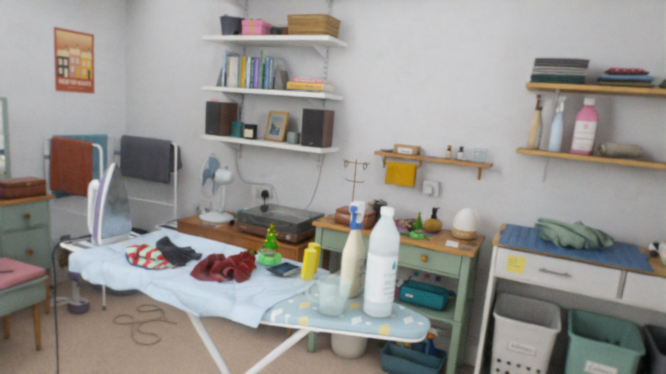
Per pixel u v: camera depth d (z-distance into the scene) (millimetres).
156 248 1414
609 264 1843
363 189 2752
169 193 3466
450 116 2468
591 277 1871
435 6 2424
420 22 2471
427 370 2329
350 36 2658
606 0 2083
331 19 2501
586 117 2059
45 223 2649
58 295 3036
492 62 2338
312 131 2586
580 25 2143
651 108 2063
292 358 2510
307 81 2594
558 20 2181
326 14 2458
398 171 2533
